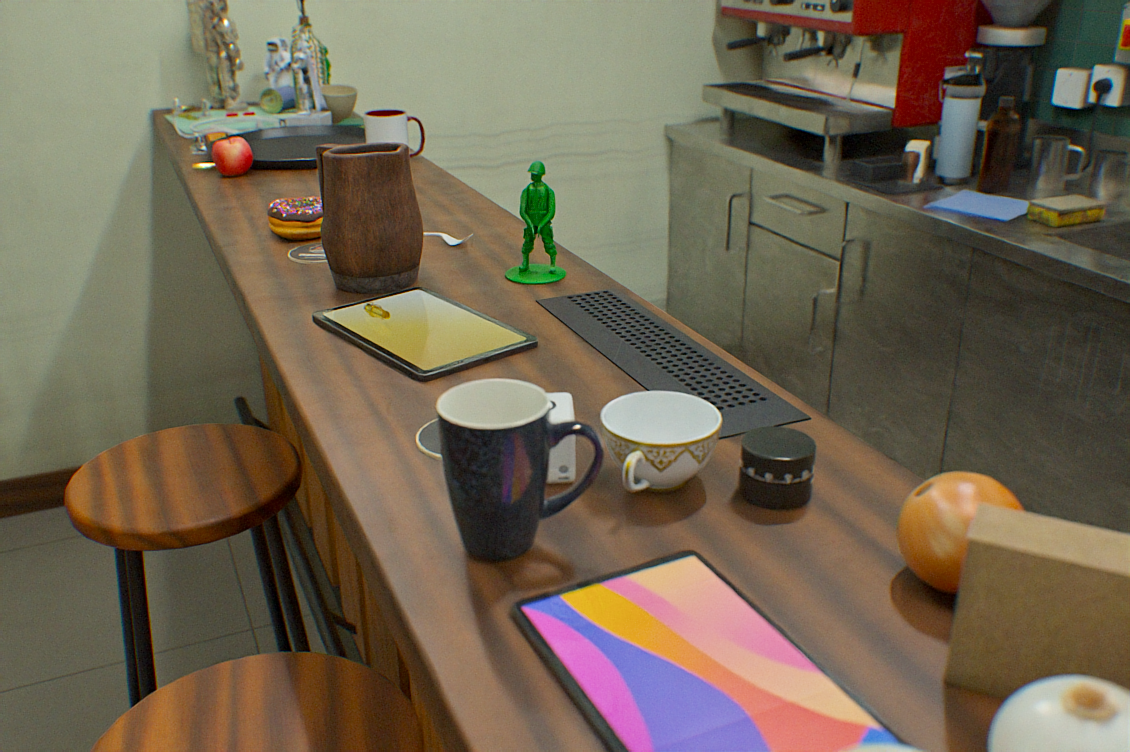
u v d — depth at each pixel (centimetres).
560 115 314.7
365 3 281.0
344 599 225.0
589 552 80.2
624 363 112.7
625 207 334.8
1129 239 224.8
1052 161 245.1
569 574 77.6
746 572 77.6
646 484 86.7
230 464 157.1
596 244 335.5
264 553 177.2
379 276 134.2
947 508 71.4
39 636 242.4
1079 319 200.2
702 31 323.4
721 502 86.8
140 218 277.8
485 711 64.4
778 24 289.5
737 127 322.9
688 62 325.3
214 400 303.7
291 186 190.0
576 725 63.2
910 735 62.1
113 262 279.1
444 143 303.5
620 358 113.8
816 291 274.9
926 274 236.2
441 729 67.1
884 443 259.8
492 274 142.4
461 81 299.0
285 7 273.4
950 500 71.7
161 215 279.7
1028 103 263.2
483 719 63.7
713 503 86.7
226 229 164.3
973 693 65.4
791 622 72.1
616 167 328.4
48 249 271.6
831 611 73.2
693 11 319.8
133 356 290.0
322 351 117.8
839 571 77.6
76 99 261.8
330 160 130.0
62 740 211.7
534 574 77.6
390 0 283.3
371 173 129.3
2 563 270.1
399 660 178.9
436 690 66.7
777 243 287.4
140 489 150.5
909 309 243.3
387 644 185.4
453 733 64.1
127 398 293.5
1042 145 245.3
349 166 129.0
